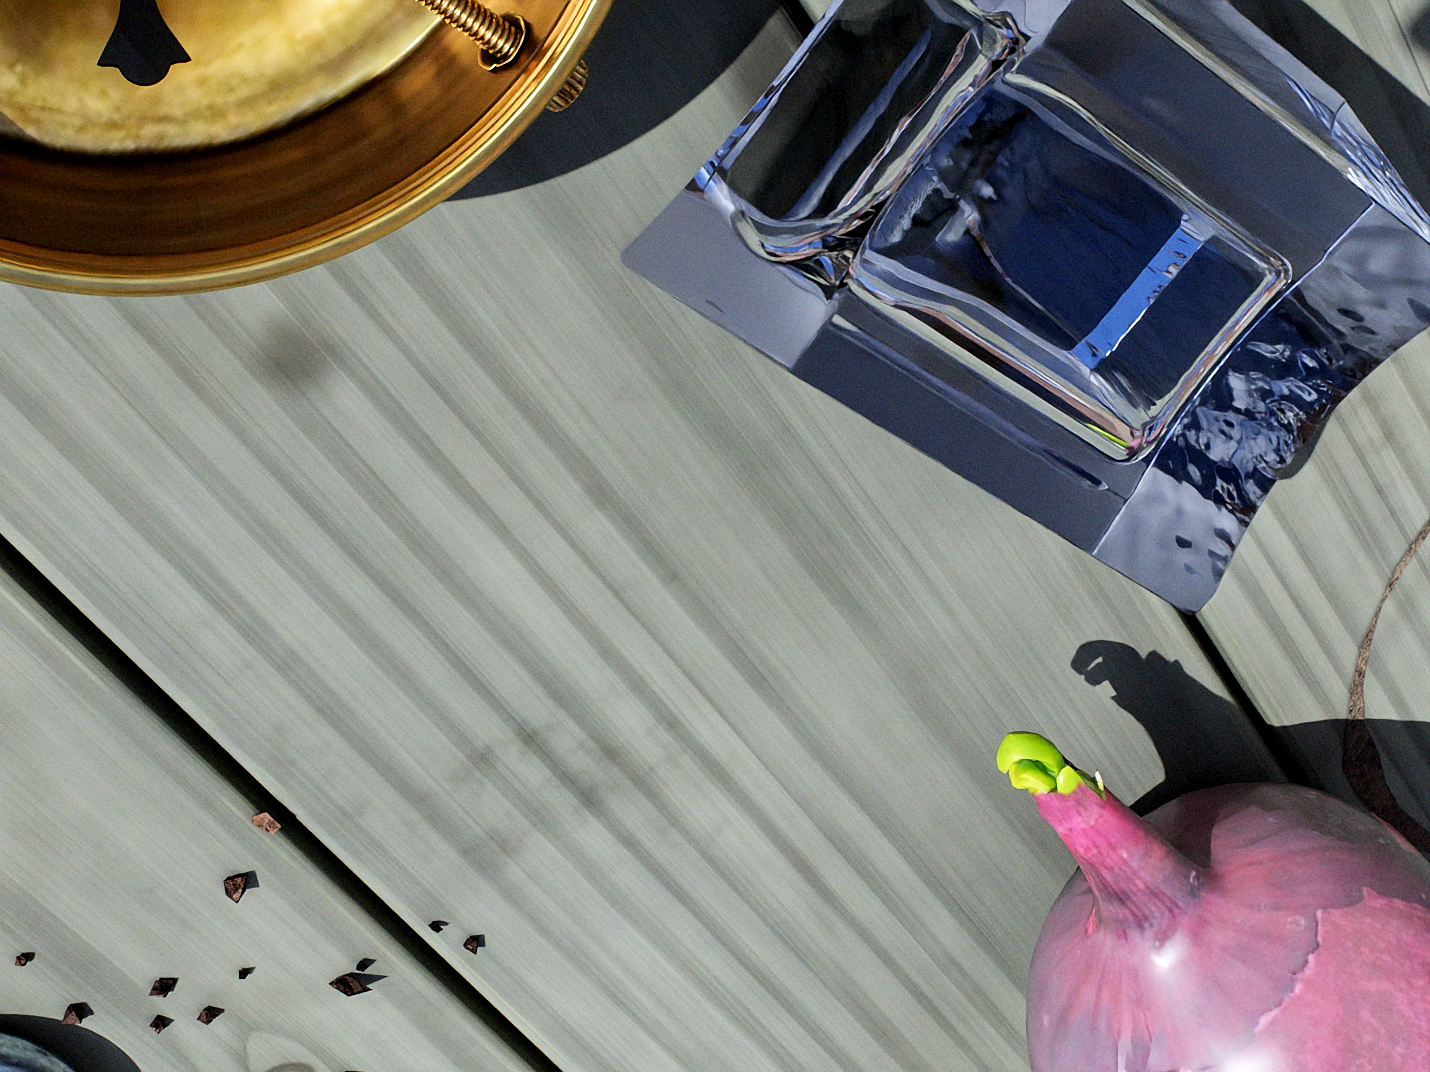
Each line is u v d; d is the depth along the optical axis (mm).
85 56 285
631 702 376
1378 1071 364
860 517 372
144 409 329
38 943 366
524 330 340
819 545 372
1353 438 392
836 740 392
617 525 360
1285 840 379
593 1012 405
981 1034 434
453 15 277
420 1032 396
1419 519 405
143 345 325
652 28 324
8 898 361
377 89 293
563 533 358
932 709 394
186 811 362
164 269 275
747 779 390
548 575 361
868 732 393
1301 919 368
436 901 384
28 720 347
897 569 379
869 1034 426
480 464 348
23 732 348
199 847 366
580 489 355
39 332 319
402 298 332
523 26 280
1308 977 364
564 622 365
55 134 286
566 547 359
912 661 388
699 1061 417
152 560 340
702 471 360
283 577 348
